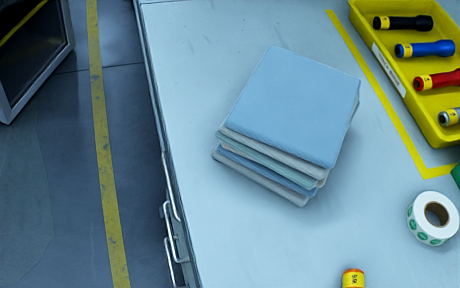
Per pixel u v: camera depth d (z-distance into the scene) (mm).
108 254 1312
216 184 568
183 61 694
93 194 1429
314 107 550
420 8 840
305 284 499
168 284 1279
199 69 687
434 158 632
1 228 1313
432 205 564
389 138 645
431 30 826
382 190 588
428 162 626
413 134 656
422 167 619
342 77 590
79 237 1333
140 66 1796
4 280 1215
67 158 1499
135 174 1492
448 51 755
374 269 517
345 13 824
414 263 526
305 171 515
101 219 1379
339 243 535
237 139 534
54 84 1695
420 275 516
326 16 809
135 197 1440
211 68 691
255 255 515
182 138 605
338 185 586
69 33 1729
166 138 605
